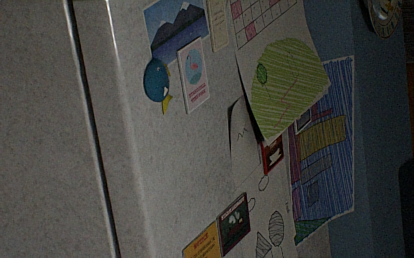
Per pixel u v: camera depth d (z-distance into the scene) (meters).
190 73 1.575
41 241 1.591
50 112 1.485
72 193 1.525
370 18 2.524
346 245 2.638
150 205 1.490
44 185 1.544
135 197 1.475
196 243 1.615
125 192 1.479
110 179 1.483
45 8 1.419
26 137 1.523
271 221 1.888
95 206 1.515
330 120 2.132
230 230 1.724
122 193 1.483
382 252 2.678
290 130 1.962
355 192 2.567
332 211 2.177
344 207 2.213
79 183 1.512
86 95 1.457
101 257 1.548
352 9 2.401
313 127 2.071
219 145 1.688
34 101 1.490
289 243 1.952
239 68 1.737
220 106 1.686
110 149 1.462
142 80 1.458
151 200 1.492
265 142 1.808
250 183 1.802
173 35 1.534
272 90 1.827
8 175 1.569
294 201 1.992
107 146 1.462
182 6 1.556
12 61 1.480
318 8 2.424
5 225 1.612
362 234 2.604
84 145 1.480
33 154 1.530
